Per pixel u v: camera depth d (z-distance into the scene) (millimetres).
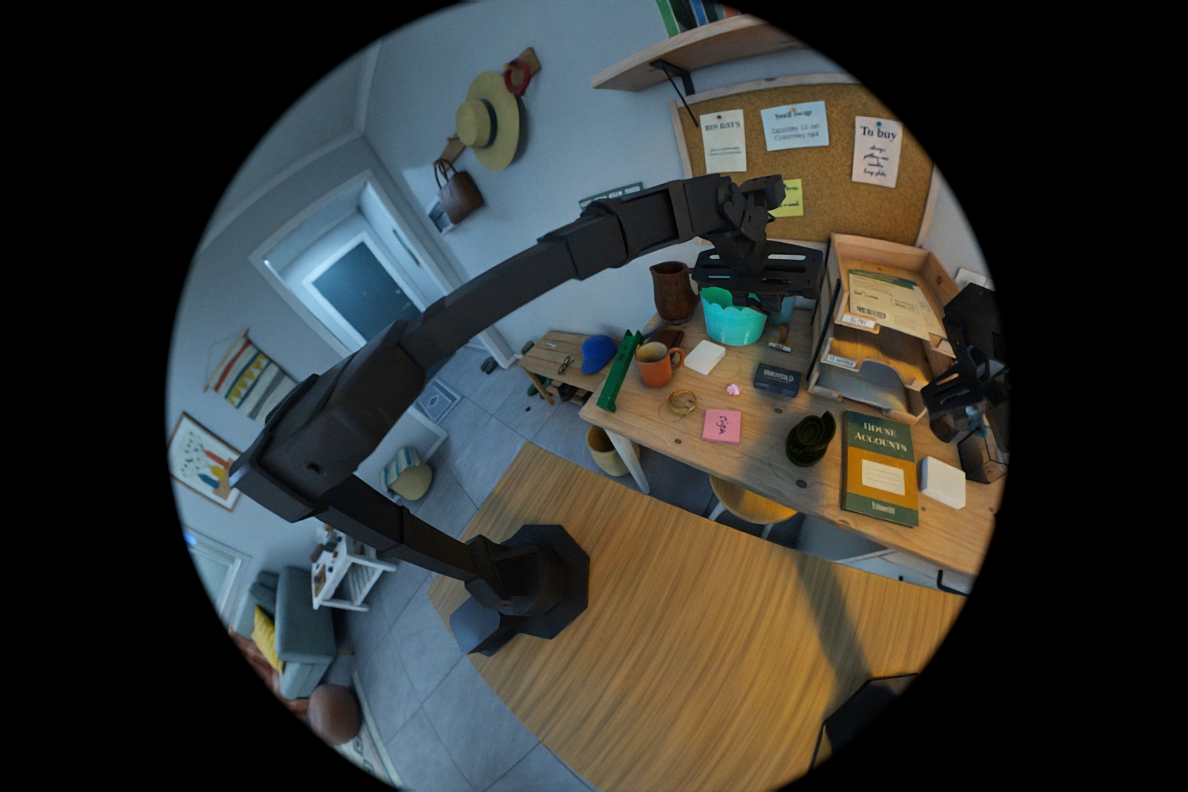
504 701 251
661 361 523
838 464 322
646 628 282
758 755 110
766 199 166
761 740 124
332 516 110
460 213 953
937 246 195
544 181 728
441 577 444
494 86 421
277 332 900
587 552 389
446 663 873
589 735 194
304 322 1028
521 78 391
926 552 163
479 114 468
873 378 352
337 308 2009
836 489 302
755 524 874
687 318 696
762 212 148
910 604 131
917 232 214
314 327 1085
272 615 739
